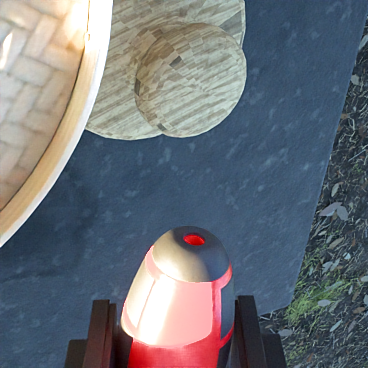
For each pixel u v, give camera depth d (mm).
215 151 425
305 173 475
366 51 1200
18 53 219
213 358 210
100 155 385
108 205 407
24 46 219
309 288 1505
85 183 391
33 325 431
